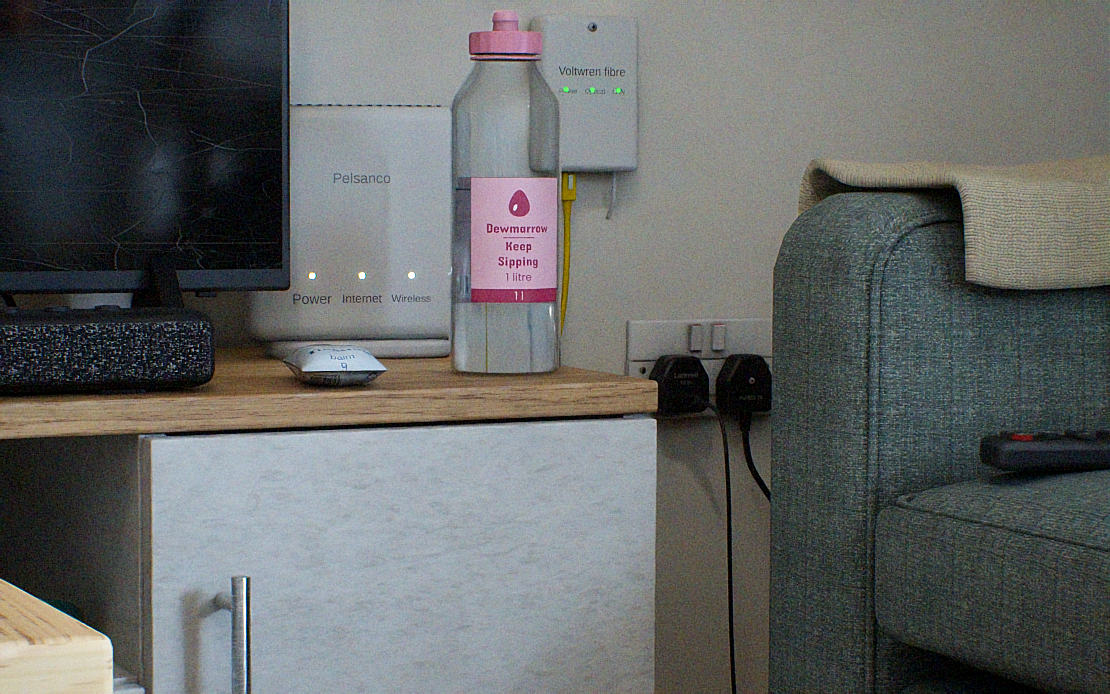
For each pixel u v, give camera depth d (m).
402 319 1.992
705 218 2.284
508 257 1.804
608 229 2.245
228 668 1.663
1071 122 2.440
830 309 1.716
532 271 1.810
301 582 1.679
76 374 1.642
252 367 1.889
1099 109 2.453
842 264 1.709
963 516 1.571
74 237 1.827
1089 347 1.744
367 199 1.979
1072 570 1.456
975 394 1.710
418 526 1.711
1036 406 1.728
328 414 1.691
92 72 1.823
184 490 1.642
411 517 1.709
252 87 1.864
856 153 2.344
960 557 1.553
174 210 1.851
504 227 1.802
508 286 1.805
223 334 2.105
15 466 1.928
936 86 2.375
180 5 1.841
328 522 1.684
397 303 1.990
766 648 2.342
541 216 1.811
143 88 1.836
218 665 1.660
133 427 1.636
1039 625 1.485
